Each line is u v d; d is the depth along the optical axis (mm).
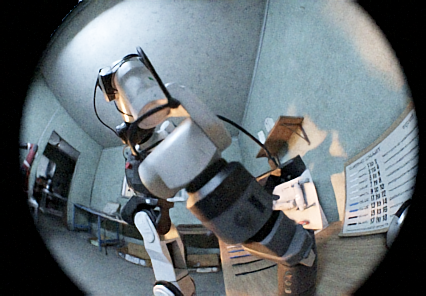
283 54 719
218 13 736
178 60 1214
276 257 86
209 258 1354
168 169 118
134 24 620
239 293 127
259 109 1458
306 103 632
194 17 754
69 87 771
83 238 787
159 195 124
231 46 1123
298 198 534
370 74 135
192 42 1034
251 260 312
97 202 1718
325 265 110
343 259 83
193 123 124
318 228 375
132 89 128
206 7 659
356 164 263
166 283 208
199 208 103
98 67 861
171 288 195
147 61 96
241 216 94
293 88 735
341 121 378
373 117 184
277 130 792
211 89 1691
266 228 105
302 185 573
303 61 538
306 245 78
